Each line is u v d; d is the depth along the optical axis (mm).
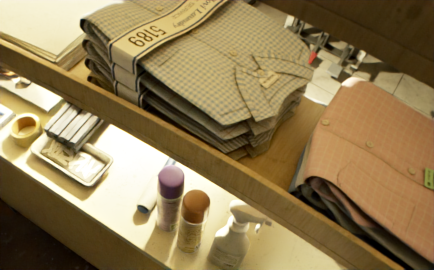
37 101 1112
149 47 468
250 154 552
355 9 237
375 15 232
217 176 537
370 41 248
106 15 485
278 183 542
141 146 1111
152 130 539
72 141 1009
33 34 596
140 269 1282
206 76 471
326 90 2369
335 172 436
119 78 513
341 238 470
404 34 231
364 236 494
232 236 812
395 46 240
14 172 1261
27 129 1136
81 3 625
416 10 216
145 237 1012
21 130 1135
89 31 502
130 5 519
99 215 1034
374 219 435
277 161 555
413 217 441
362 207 433
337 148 461
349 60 2345
